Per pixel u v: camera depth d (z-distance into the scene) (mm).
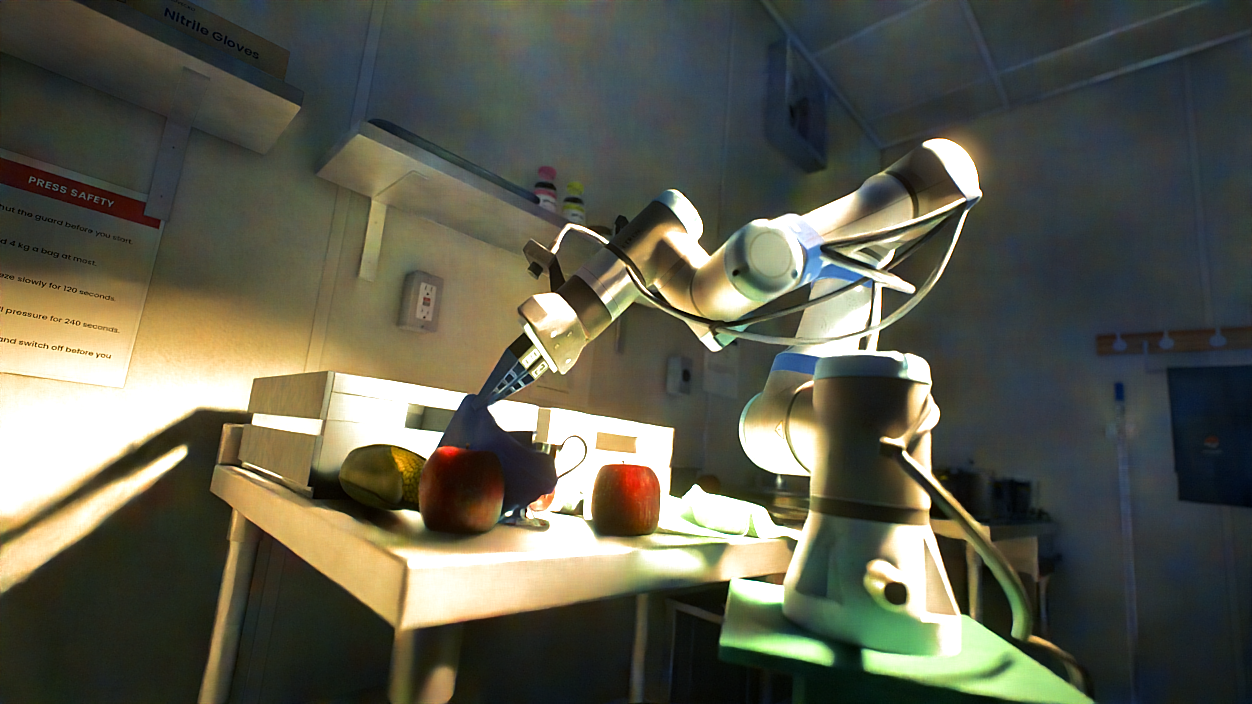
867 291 587
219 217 894
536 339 540
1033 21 2180
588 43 1512
